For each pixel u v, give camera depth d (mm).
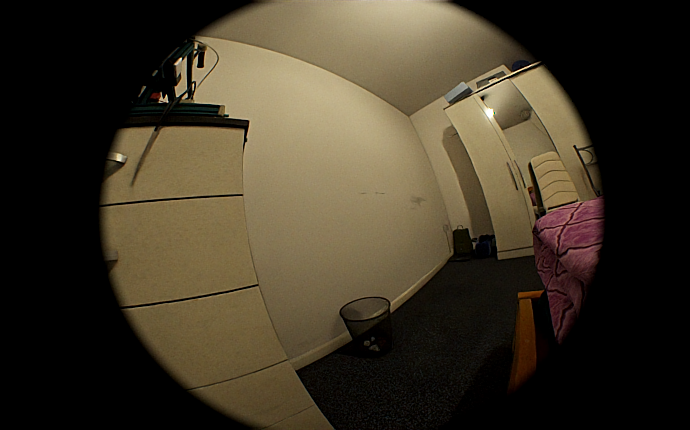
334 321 738
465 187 1978
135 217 130
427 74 1479
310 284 726
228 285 215
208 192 228
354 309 778
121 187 113
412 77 1546
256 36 691
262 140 739
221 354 159
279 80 891
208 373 127
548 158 750
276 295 611
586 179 538
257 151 712
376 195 1214
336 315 757
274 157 768
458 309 769
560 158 664
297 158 858
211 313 179
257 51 797
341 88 1376
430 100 2032
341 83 1414
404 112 2337
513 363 186
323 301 739
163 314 125
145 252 134
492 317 560
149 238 143
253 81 748
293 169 827
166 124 173
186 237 188
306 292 701
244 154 664
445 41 924
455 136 1950
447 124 1996
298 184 826
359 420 231
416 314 879
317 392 373
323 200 903
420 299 1074
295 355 553
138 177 137
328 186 949
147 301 113
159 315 119
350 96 1430
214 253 214
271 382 184
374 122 1554
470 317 646
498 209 1259
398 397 307
